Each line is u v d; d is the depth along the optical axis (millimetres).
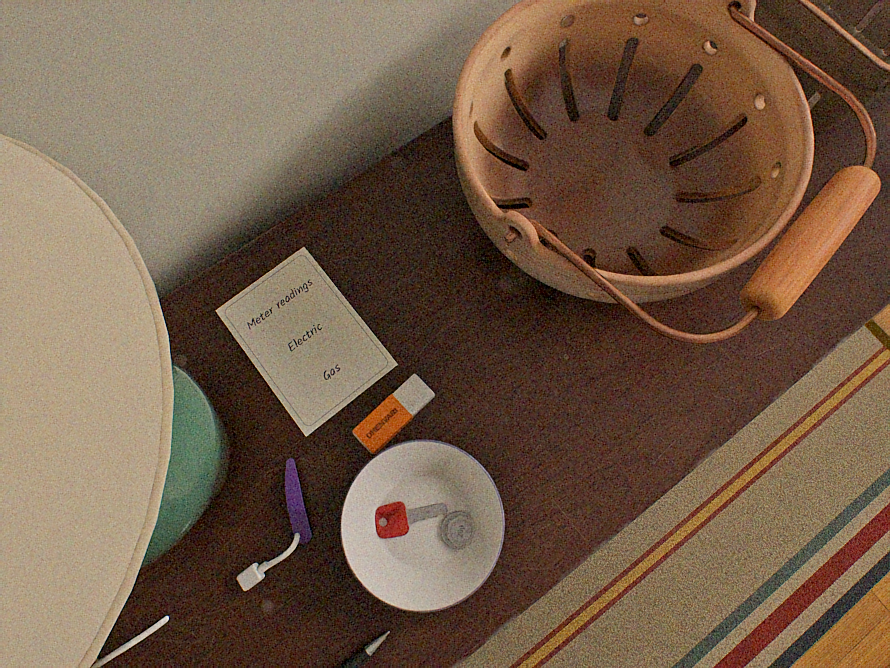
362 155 453
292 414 380
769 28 410
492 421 380
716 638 1049
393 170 434
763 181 369
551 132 431
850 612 1066
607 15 391
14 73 236
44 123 263
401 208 424
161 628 343
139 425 153
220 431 323
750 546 1095
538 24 381
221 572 352
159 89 286
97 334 144
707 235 390
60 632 133
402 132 462
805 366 390
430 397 373
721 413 381
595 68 425
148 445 155
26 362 121
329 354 391
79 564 134
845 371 1194
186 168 343
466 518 351
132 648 340
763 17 408
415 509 354
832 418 1165
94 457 136
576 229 408
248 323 398
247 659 339
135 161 314
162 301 403
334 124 398
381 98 408
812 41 384
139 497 152
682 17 378
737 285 407
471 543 347
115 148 299
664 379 388
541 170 422
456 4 374
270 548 357
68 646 137
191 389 305
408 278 408
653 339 396
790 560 1087
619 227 409
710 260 365
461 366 390
